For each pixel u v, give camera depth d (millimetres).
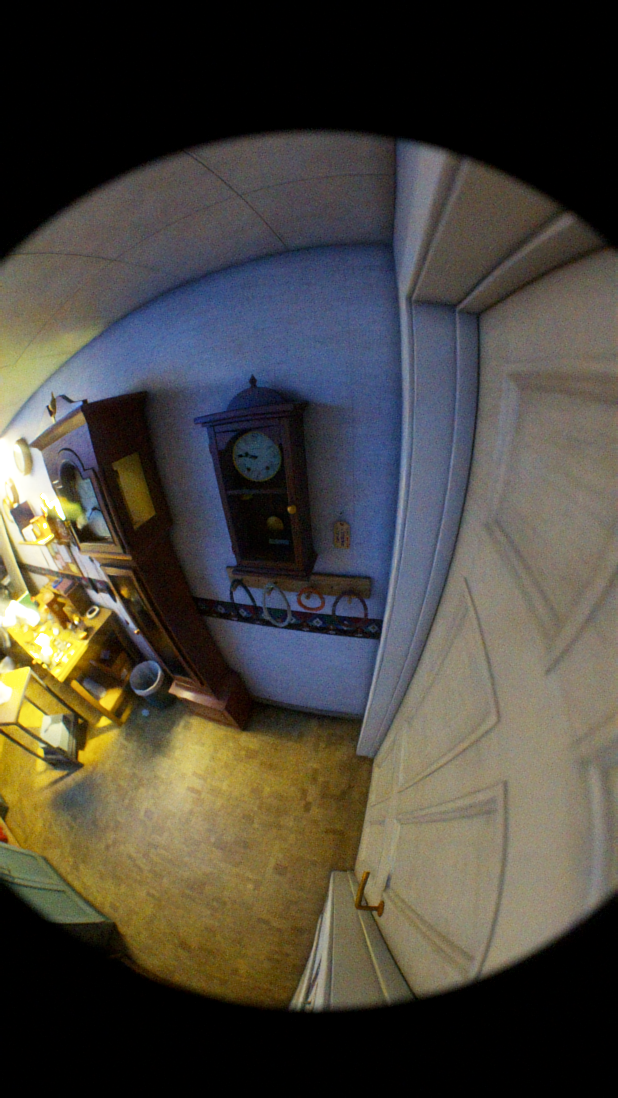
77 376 598
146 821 968
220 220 170
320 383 581
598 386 82
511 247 58
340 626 1100
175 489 861
